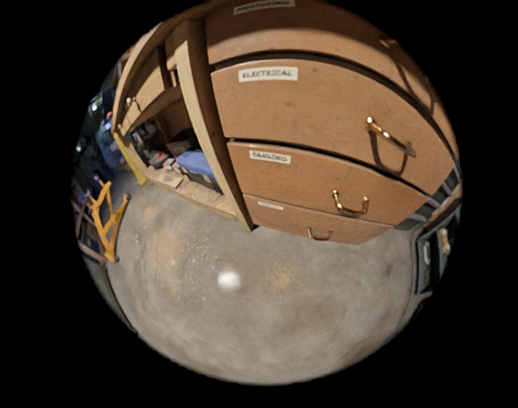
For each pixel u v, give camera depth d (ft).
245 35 0.171
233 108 0.512
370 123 0.318
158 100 0.505
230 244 1.989
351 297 1.065
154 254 1.616
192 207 2.547
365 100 0.266
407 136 0.231
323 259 1.699
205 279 1.498
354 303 0.952
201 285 1.405
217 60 0.286
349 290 1.179
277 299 1.310
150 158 3.780
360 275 1.311
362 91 0.243
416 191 0.371
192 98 0.427
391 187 0.494
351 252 1.674
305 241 1.970
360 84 0.224
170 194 2.858
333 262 1.626
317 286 1.385
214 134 0.680
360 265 1.447
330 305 1.080
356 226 1.006
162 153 2.771
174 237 1.996
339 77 0.247
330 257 1.700
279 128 0.544
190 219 2.323
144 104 0.441
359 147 0.446
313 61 0.258
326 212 1.031
